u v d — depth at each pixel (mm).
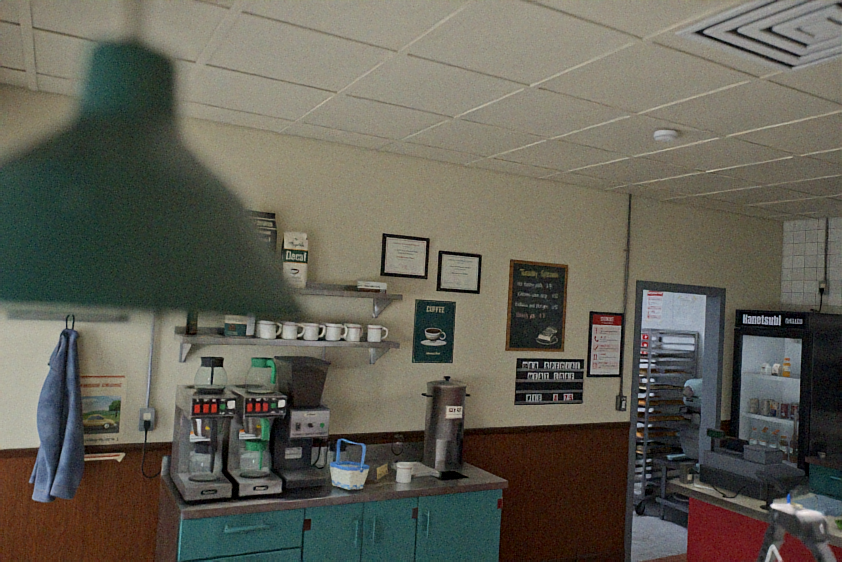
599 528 4992
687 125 3242
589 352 4929
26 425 3243
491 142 3792
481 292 4499
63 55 2758
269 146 3815
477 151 4030
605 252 5029
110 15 2324
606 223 5035
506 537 4590
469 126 3484
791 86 2634
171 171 399
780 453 3767
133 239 361
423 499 3576
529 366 4670
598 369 4977
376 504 3445
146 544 3499
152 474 3514
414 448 4208
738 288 5754
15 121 3226
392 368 4181
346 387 4034
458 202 4415
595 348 4963
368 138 3863
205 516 3004
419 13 2167
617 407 5057
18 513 3227
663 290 5302
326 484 3508
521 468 4652
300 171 3902
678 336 6647
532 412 4699
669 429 6583
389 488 3500
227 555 3108
